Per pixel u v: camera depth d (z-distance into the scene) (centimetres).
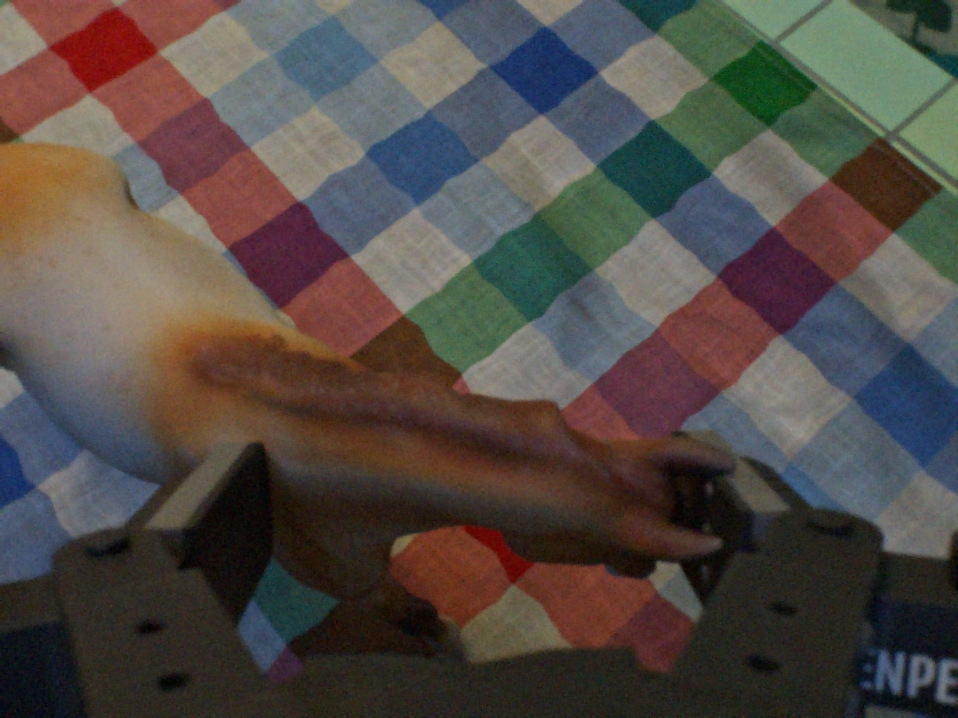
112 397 15.4
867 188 31.0
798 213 30.6
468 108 32.3
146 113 32.1
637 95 32.6
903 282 29.5
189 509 10.8
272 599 25.3
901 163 31.5
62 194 15.9
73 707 9.2
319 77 32.8
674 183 31.1
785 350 28.5
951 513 26.4
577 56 33.3
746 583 7.4
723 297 29.3
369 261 29.7
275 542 15.4
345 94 32.5
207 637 6.7
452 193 30.8
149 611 7.1
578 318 28.9
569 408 27.7
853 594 7.1
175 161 31.3
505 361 28.3
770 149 31.7
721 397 27.8
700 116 32.2
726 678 6.0
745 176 31.2
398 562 25.7
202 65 33.0
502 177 31.1
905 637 9.0
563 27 33.9
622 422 27.5
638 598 25.4
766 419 27.6
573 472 11.3
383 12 34.1
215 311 15.9
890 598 9.0
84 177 16.3
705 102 32.4
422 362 28.2
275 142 31.6
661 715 5.3
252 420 13.9
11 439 27.1
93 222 15.9
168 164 31.2
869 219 30.5
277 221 30.3
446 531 26.1
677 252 29.9
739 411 27.7
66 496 26.4
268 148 31.5
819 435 27.4
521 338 28.6
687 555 11.2
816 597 7.1
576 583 25.5
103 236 15.9
